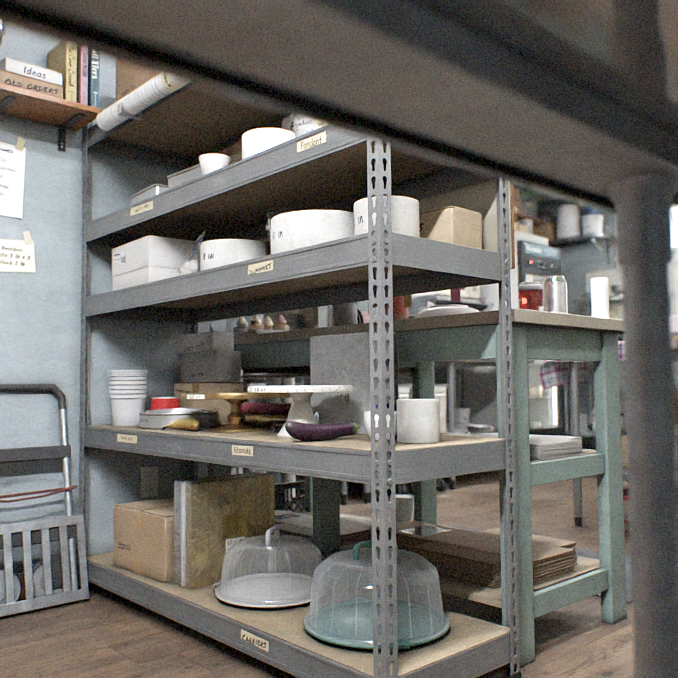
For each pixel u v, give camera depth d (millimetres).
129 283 2430
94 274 2673
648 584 644
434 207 2010
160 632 2114
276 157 1782
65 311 2593
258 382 4761
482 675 1780
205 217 2488
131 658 1914
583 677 1762
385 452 1484
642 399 653
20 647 2003
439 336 2028
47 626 2177
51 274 2567
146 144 2767
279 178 2028
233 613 1905
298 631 1760
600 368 2199
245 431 2143
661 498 644
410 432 1681
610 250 6467
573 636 2048
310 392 1917
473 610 2291
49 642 2041
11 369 2460
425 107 485
